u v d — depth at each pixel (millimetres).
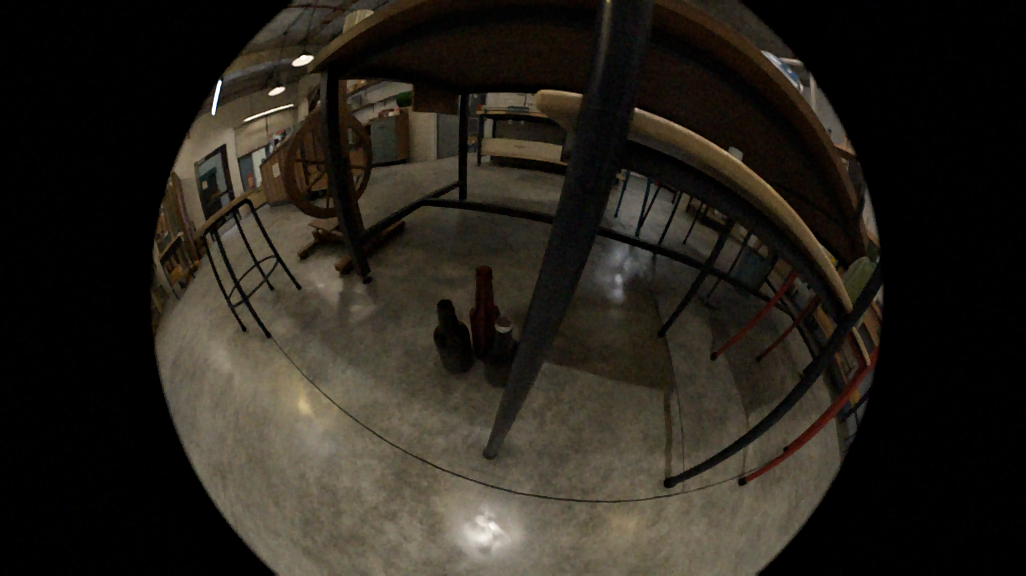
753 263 714
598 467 296
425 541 162
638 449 316
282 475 128
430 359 447
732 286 892
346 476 210
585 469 295
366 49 157
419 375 413
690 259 652
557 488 269
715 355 472
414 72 399
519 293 643
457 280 662
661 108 477
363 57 172
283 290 521
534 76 518
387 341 463
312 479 168
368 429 298
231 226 1508
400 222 884
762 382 387
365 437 284
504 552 169
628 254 928
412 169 2291
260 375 265
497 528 206
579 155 67
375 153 2646
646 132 58
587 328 562
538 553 168
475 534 192
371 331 476
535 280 698
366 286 599
